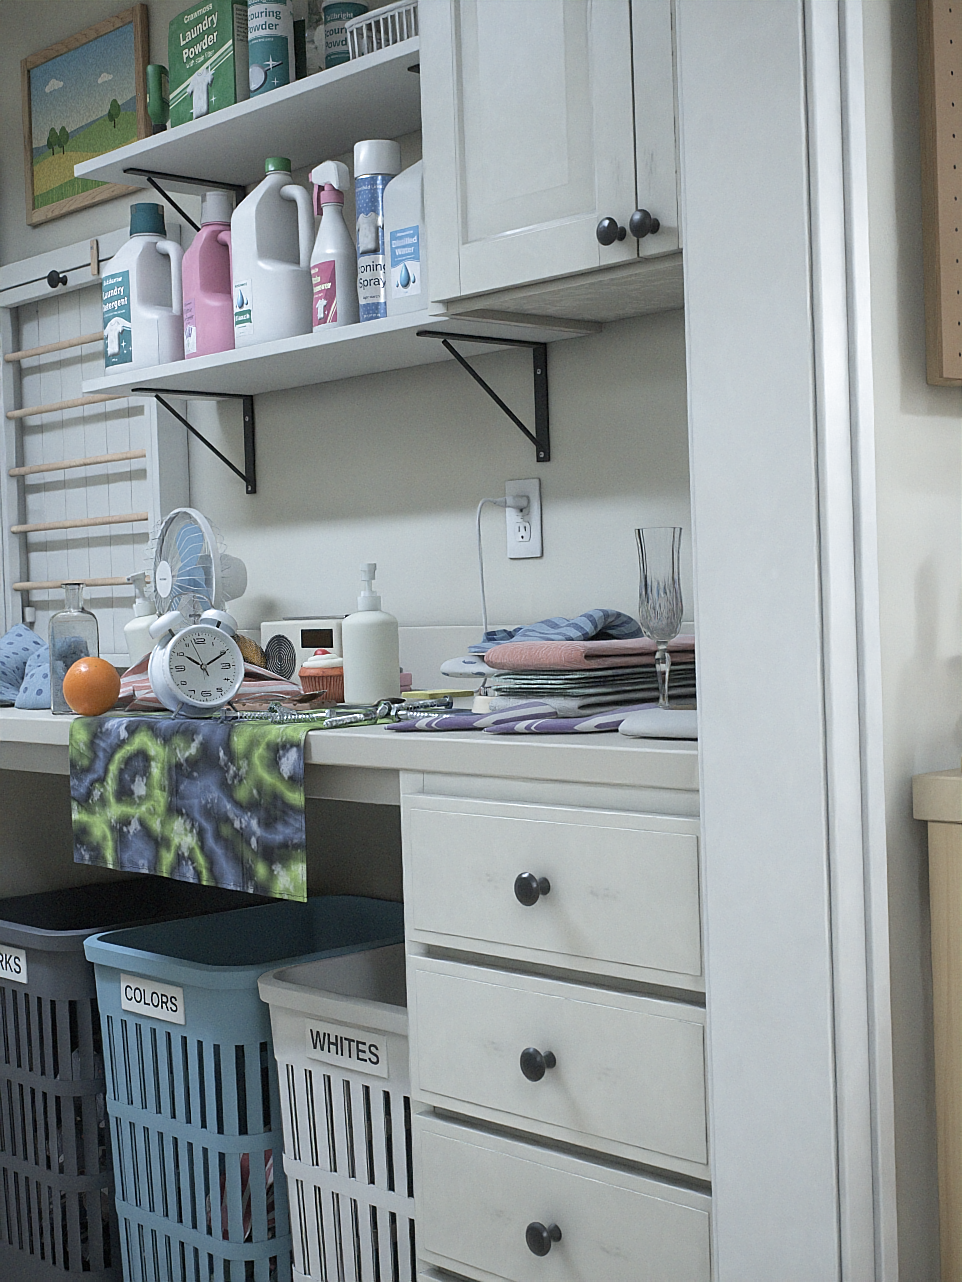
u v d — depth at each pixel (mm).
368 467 2905
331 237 2605
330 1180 2136
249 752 2061
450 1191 1820
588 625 2311
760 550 1435
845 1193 1404
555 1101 1706
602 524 2537
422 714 2071
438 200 2269
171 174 3012
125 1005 2436
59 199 3545
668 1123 1604
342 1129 2112
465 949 1792
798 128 1393
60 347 3475
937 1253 1504
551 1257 1718
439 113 2262
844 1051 1402
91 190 3445
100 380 2976
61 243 3565
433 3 2263
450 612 2775
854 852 1413
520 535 2648
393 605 2872
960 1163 1440
